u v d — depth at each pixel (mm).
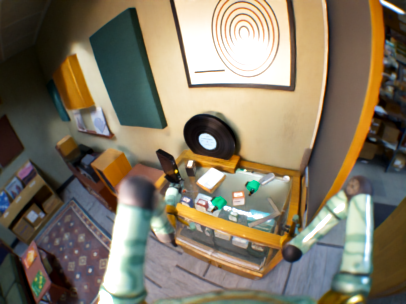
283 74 522
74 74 1079
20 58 1203
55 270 1065
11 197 1361
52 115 2096
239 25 477
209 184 774
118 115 1159
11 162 1464
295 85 529
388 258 384
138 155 1513
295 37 413
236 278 1110
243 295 158
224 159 859
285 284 948
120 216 218
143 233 219
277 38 445
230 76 638
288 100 582
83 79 1175
